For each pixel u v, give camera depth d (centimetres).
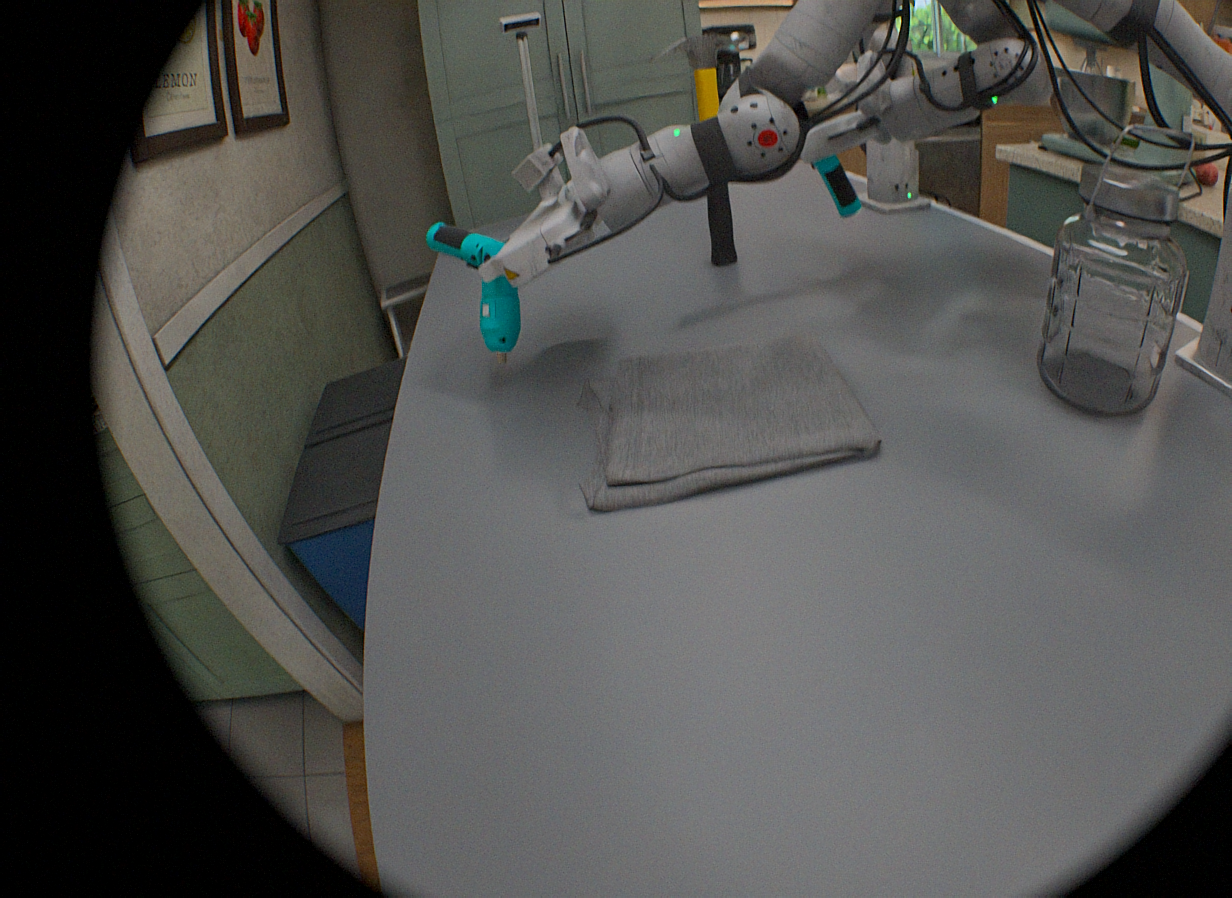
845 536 36.8
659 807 21.4
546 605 33.5
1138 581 28.1
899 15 73.3
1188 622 23.9
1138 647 24.0
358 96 179.3
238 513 67.8
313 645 78.2
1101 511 34.3
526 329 70.1
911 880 16.2
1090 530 33.0
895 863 17.2
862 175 224.3
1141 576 28.4
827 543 36.5
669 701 27.2
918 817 19.3
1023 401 47.1
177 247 62.6
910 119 56.9
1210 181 80.2
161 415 51.1
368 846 62.2
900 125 58.1
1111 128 87.8
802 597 32.9
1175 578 27.2
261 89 100.9
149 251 52.8
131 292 45.9
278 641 73.8
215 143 77.4
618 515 40.6
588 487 43.2
